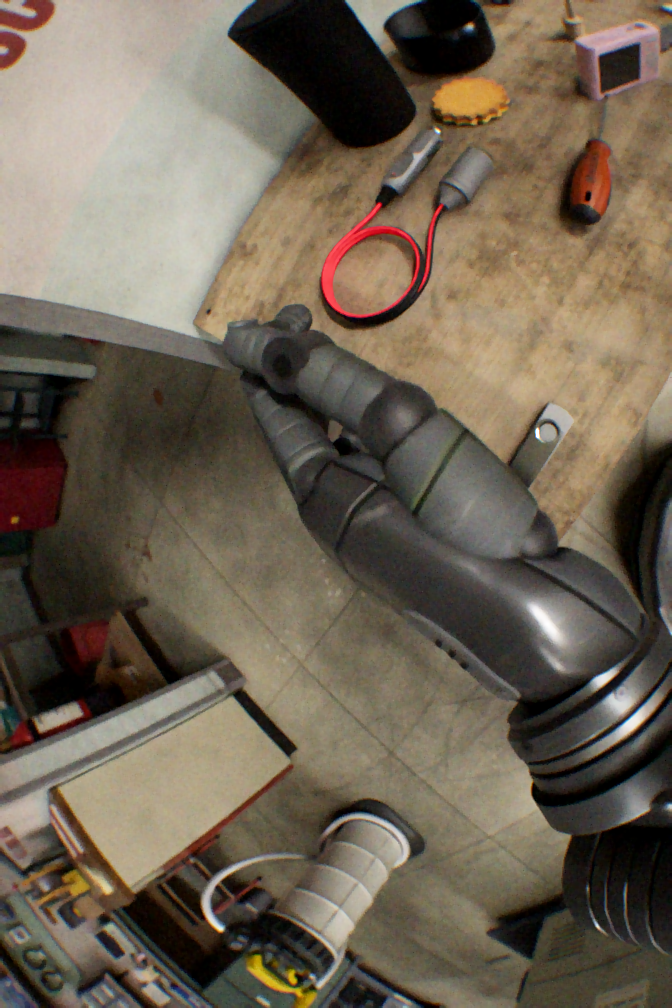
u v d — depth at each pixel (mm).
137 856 738
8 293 195
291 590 1280
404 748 1124
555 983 456
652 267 147
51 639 2628
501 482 86
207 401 1397
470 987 1033
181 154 209
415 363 241
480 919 1005
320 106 180
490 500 85
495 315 209
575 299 180
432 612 96
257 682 1423
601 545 787
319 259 267
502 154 177
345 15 96
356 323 256
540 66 129
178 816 909
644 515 619
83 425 1995
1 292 189
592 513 792
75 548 2199
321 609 1227
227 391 1338
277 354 102
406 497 93
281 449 114
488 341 214
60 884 722
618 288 163
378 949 1317
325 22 98
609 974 358
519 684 85
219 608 1480
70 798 763
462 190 183
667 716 63
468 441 89
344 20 99
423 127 199
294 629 1294
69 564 2293
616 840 73
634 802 58
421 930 1161
